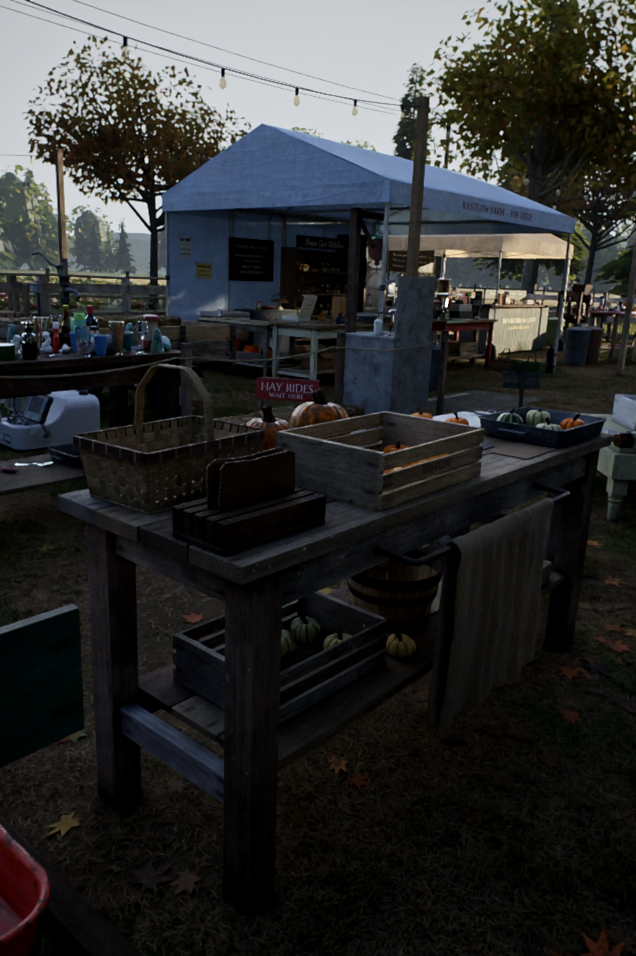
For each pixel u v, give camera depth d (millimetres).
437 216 12365
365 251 12100
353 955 1476
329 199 8030
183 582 1544
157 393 6582
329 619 2102
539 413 2638
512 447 2336
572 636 2773
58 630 905
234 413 7116
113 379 3929
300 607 2173
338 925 1546
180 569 1543
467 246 13383
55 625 901
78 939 1443
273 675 1466
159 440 1824
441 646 1795
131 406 7342
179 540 1425
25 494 4352
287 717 1736
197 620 2872
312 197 8176
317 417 2068
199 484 1657
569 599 2687
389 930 1541
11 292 10326
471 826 1837
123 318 7215
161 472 1549
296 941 1506
